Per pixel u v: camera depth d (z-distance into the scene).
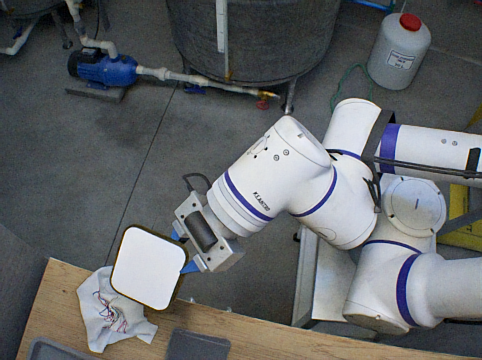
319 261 1.152
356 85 2.296
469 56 2.429
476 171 0.571
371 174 0.682
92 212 1.922
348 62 2.370
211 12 1.544
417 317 0.767
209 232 0.636
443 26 2.293
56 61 2.333
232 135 2.125
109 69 2.017
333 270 1.142
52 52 2.367
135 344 0.858
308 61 1.876
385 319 0.818
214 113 2.181
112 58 1.987
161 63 2.325
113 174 2.012
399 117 2.212
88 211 1.923
